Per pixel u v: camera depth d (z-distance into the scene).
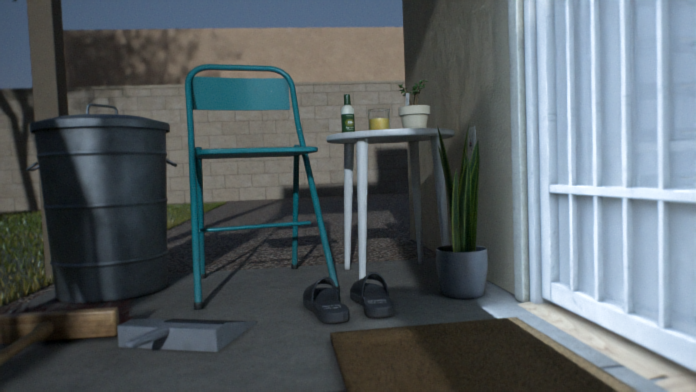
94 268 1.508
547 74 1.226
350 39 10.086
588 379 0.815
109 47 9.553
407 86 2.582
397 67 10.226
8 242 3.193
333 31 10.038
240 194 7.717
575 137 1.136
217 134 7.634
